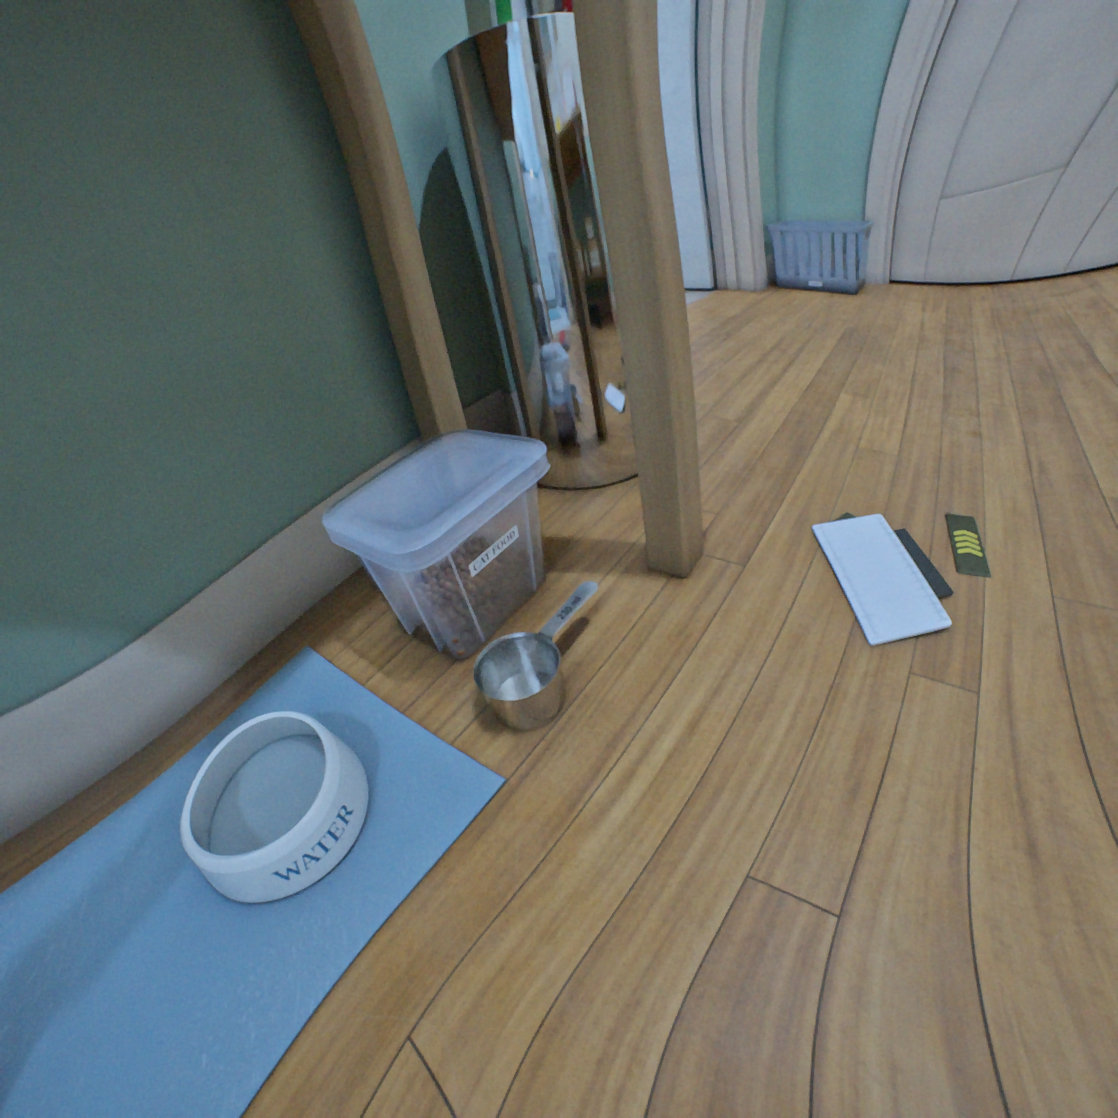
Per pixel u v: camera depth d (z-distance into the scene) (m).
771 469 0.616
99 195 0.326
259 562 0.488
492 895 0.282
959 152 1.213
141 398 0.365
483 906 0.277
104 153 0.326
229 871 0.267
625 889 0.275
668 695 0.389
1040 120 1.139
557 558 0.545
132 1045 0.247
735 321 1.174
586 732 0.375
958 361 0.839
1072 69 1.101
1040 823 0.253
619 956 0.243
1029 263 1.243
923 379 0.786
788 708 0.357
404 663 0.459
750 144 1.210
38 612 0.345
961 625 0.375
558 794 0.337
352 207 0.469
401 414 0.605
